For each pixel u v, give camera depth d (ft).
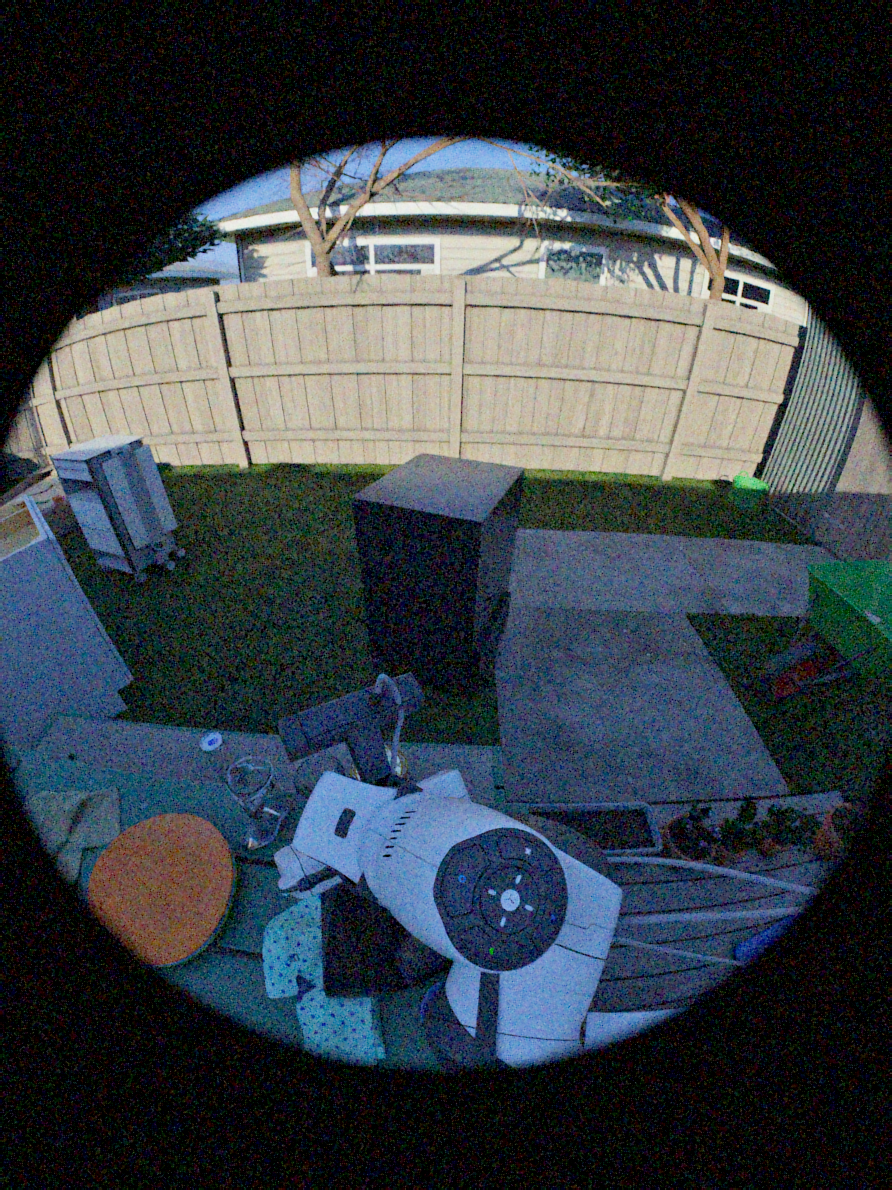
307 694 6.138
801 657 5.298
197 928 1.757
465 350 12.084
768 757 5.276
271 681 6.254
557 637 7.287
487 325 11.630
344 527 10.588
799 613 7.987
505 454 14.020
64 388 12.555
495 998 0.683
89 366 12.138
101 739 3.739
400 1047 1.485
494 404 13.075
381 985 1.492
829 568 5.852
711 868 0.893
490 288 11.013
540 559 9.463
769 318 10.753
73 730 3.787
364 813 1.001
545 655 6.913
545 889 0.642
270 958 1.764
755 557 9.855
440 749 3.845
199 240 16.079
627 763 5.282
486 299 11.083
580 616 7.784
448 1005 0.730
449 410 13.240
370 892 0.903
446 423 13.497
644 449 13.542
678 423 12.847
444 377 12.624
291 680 6.354
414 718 5.830
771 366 11.688
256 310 11.413
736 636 7.373
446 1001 0.743
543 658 6.854
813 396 10.582
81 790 2.374
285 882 1.041
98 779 2.457
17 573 3.989
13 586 3.990
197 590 8.240
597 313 11.291
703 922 3.694
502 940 0.592
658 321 11.281
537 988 0.692
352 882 1.007
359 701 1.151
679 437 13.121
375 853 0.881
